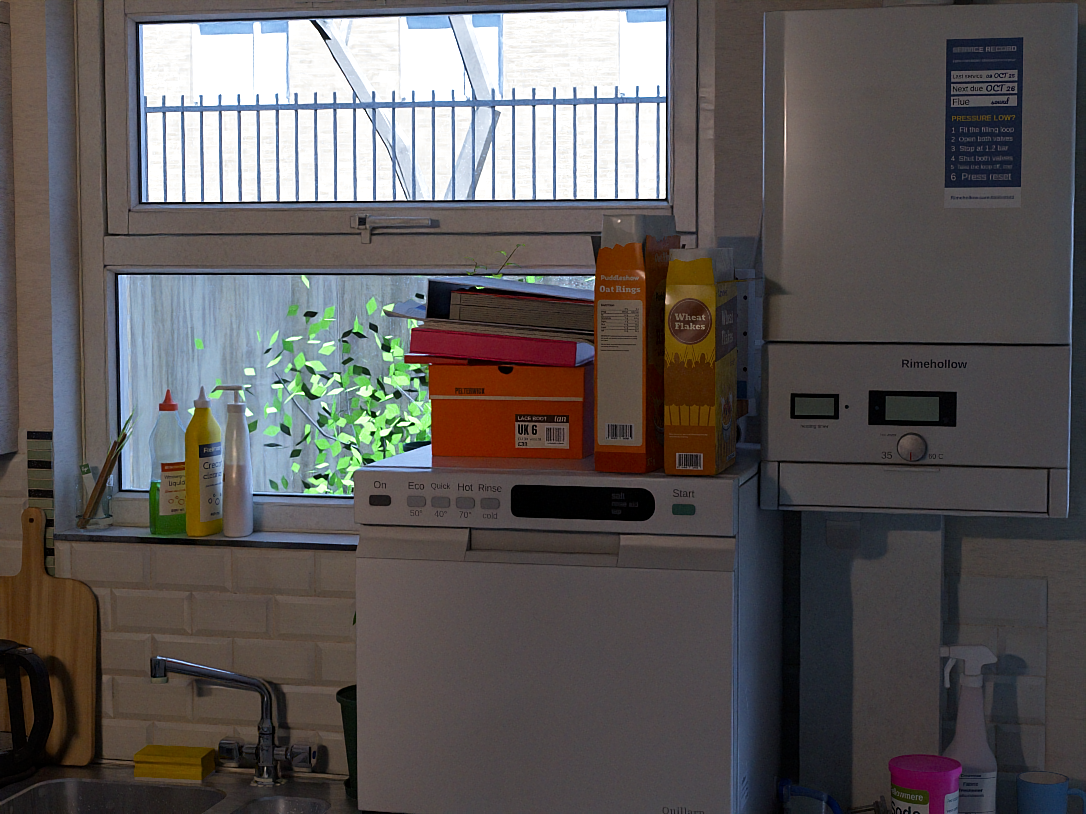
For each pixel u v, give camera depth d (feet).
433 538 9.638
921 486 9.662
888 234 9.608
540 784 9.528
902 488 9.685
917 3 9.874
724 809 9.321
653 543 9.381
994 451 9.576
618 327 9.372
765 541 10.151
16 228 11.938
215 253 12.031
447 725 9.619
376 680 9.689
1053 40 9.360
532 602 9.471
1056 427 9.499
